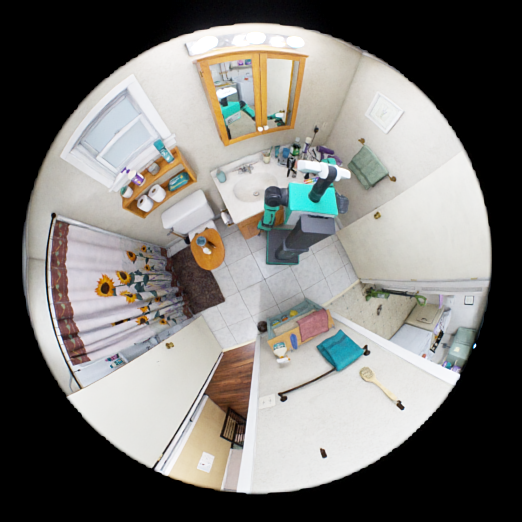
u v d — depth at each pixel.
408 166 0.415
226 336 1.765
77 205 0.320
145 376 0.488
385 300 1.686
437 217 0.308
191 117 0.463
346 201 0.594
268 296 1.802
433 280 0.471
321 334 1.082
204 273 1.856
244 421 1.401
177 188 0.882
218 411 1.478
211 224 1.530
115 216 0.757
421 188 0.359
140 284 1.080
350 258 1.754
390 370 0.297
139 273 1.088
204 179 1.097
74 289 0.314
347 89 0.312
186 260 1.881
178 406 0.500
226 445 0.729
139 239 1.292
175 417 0.385
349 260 1.797
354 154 0.888
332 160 0.722
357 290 1.744
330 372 0.539
